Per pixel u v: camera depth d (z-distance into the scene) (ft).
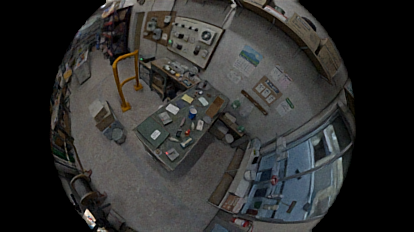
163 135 3.114
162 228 2.807
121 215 2.175
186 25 3.507
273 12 0.957
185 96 4.422
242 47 3.320
